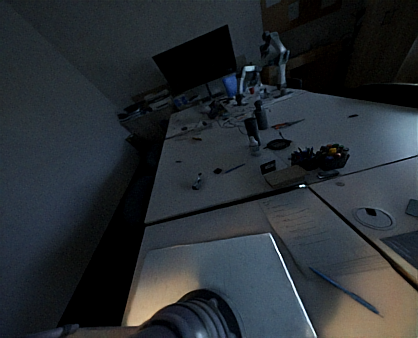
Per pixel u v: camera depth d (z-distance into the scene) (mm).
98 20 1992
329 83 2696
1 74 1389
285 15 2167
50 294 1041
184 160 1065
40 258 1077
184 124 1767
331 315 326
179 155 1156
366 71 2177
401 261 353
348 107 959
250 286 399
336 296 346
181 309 285
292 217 518
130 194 826
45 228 1175
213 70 2319
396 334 284
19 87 1479
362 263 372
